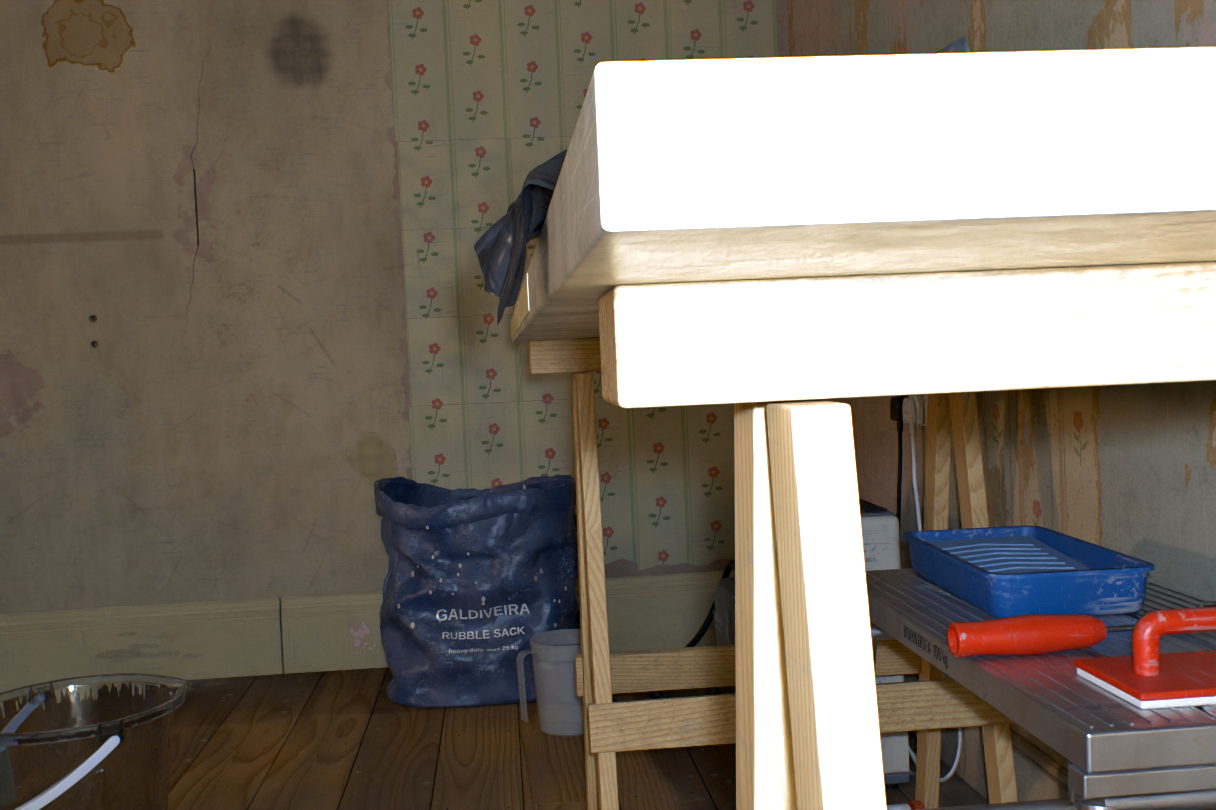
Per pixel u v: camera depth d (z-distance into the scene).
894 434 2.341
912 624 1.140
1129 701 0.861
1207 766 0.812
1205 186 0.264
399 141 2.930
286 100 2.904
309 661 2.929
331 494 2.945
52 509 2.891
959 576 1.215
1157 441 1.403
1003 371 0.457
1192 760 0.808
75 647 2.882
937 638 1.078
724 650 1.816
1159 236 0.334
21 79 2.852
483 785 2.096
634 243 0.285
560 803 1.995
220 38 2.887
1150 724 0.814
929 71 0.258
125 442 2.900
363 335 2.938
